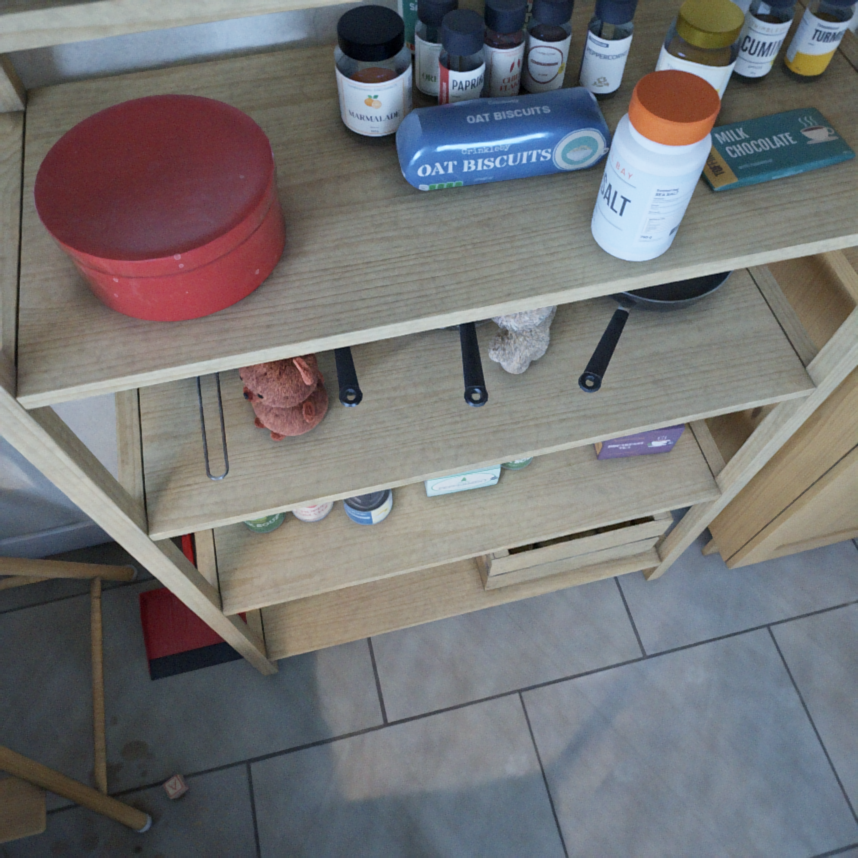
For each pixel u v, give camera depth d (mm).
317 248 669
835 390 1178
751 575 1755
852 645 1676
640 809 1513
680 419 955
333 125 750
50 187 595
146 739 1575
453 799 1521
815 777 1543
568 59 803
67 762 1552
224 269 599
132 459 921
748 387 975
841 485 1273
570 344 1008
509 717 1598
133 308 615
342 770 1547
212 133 627
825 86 783
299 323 628
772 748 1570
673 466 1317
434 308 636
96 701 1449
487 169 690
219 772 1544
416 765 1552
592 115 673
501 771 1547
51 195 590
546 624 1697
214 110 640
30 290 645
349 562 1229
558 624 1697
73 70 793
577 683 1633
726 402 964
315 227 682
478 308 637
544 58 723
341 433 939
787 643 1678
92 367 606
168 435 937
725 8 696
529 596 1595
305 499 895
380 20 661
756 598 1728
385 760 1557
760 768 1551
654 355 999
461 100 712
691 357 998
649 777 1542
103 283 596
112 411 1350
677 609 1715
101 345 617
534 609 1714
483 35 670
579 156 698
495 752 1564
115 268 564
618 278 653
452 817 1505
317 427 943
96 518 798
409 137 671
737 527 1582
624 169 588
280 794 1525
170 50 800
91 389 604
